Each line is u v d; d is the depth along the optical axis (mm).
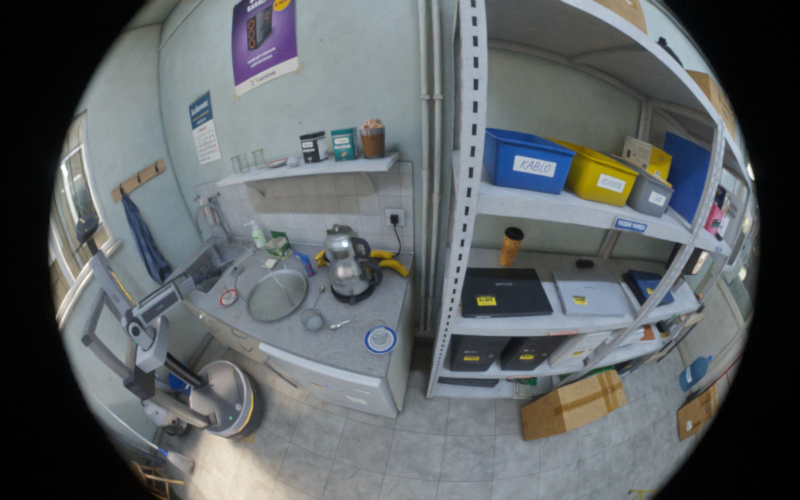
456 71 546
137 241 664
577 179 364
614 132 505
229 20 380
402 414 1111
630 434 484
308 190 934
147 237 761
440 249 1018
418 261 1087
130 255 648
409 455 873
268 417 987
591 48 255
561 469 563
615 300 577
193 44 408
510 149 343
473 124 296
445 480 711
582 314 576
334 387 744
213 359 1267
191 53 447
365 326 714
